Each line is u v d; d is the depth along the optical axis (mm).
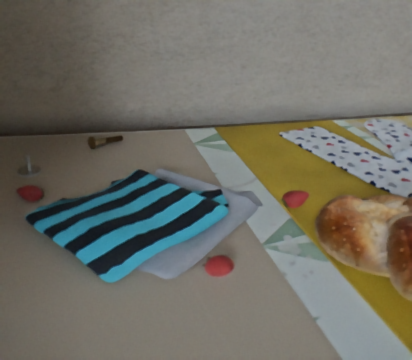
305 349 226
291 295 282
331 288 291
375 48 719
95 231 323
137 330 241
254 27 640
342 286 293
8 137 577
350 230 307
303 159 543
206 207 373
